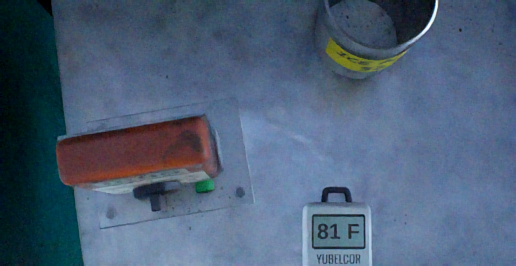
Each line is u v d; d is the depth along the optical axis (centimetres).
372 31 57.9
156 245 55.5
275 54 58.1
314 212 53.7
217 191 55.8
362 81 57.7
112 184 44.9
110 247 55.5
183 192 55.8
